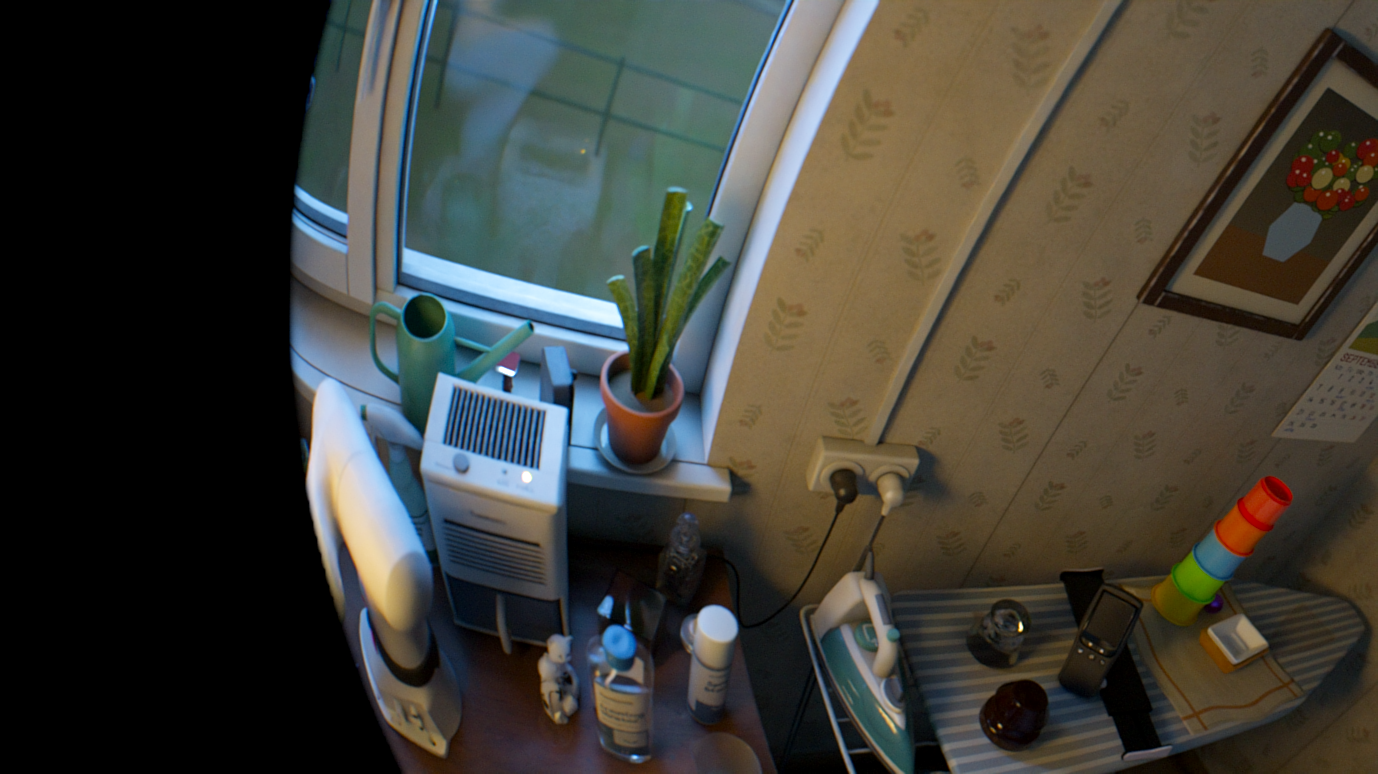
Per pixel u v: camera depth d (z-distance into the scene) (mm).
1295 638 1579
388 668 183
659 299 644
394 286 396
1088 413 1176
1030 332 1001
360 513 172
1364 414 1707
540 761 391
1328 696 1862
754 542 890
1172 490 1462
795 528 929
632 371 661
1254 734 1963
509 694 410
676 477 718
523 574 448
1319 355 1464
